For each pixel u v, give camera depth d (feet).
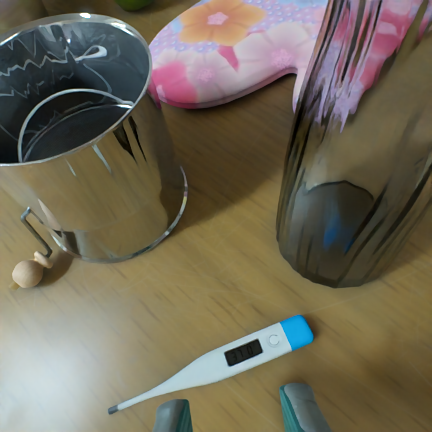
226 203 0.933
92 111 0.932
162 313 0.810
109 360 0.771
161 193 0.798
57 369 0.772
